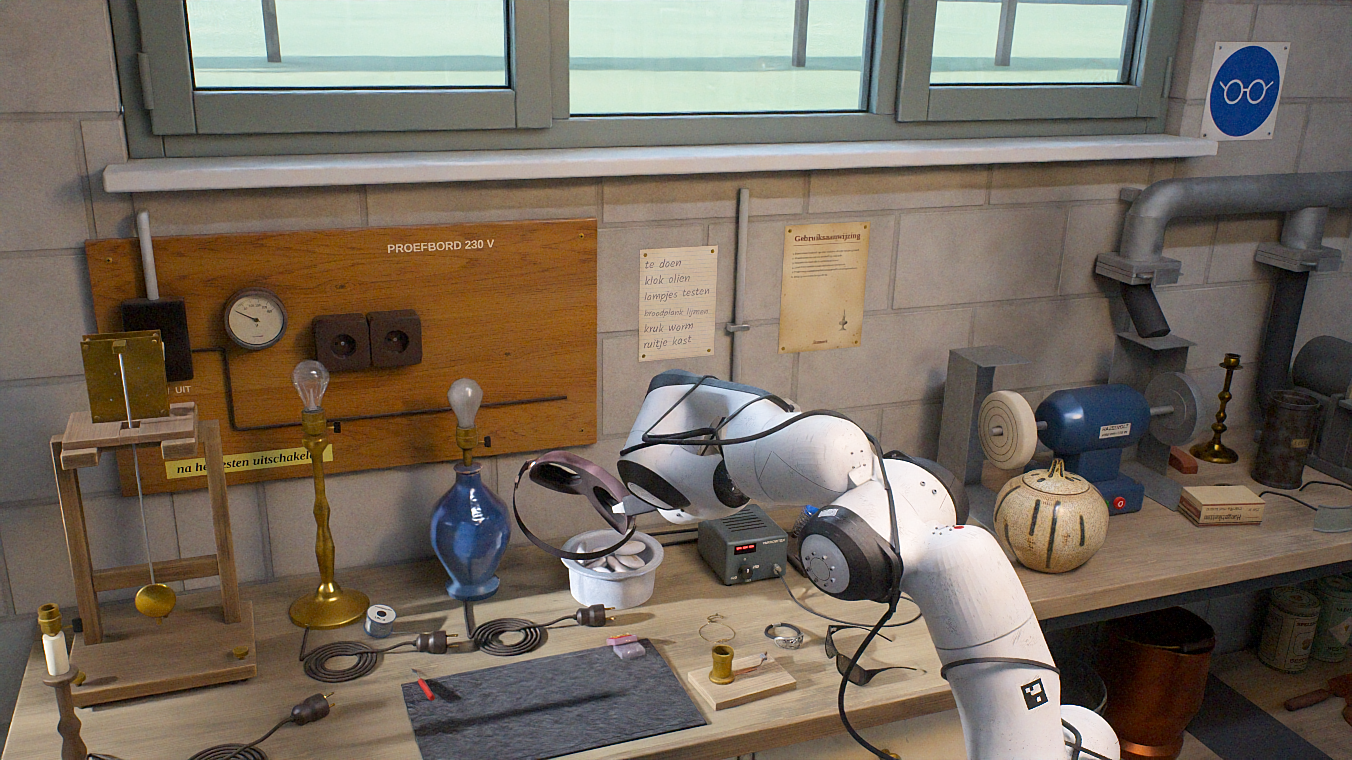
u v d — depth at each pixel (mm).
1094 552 2002
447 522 1925
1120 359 2414
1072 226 2397
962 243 2314
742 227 2110
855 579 1212
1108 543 2149
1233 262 2585
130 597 1956
